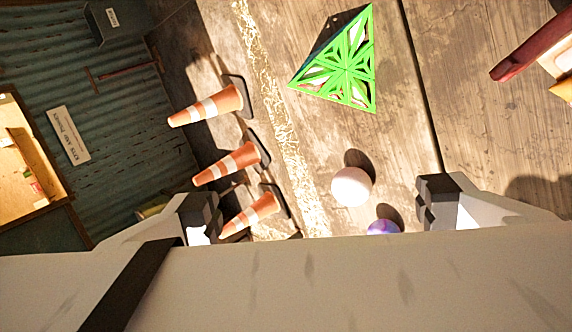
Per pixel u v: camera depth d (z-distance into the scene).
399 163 0.332
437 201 0.106
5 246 2.357
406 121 0.305
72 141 2.637
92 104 2.721
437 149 0.299
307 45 0.356
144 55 2.918
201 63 2.323
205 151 3.000
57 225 2.518
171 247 0.080
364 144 0.356
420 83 0.283
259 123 2.094
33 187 4.368
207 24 2.045
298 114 0.418
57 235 2.483
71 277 0.072
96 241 2.810
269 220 2.619
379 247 0.070
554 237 0.066
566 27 0.123
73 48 2.603
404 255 0.067
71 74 2.600
